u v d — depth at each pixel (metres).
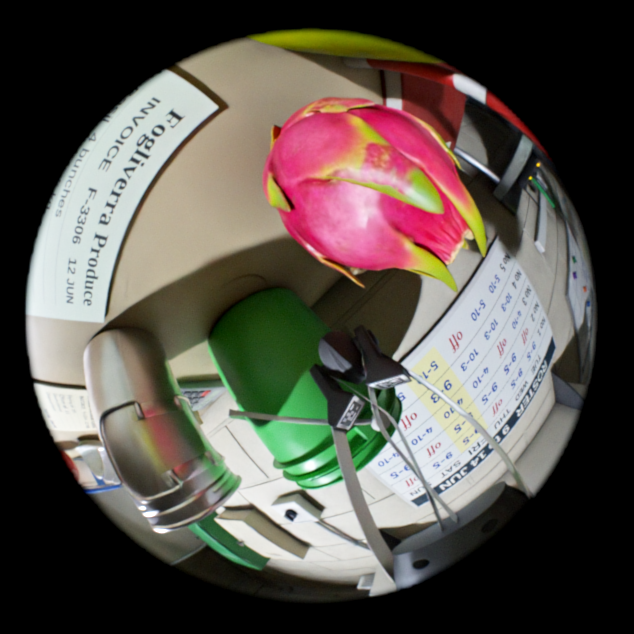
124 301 0.075
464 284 0.261
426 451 0.231
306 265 0.218
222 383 0.297
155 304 0.101
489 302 0.227
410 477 0.227
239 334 0.163
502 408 0.182
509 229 0.213
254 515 0.302
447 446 0.217
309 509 0.263
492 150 0.192
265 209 0.115
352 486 0.054
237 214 0.102
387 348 0.298
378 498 0.249
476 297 0.239
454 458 0.203
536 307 0.168
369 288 0.320
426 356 0.263
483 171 0.202
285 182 0.051
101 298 0.054
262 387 0.145
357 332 0.104
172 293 0.108
